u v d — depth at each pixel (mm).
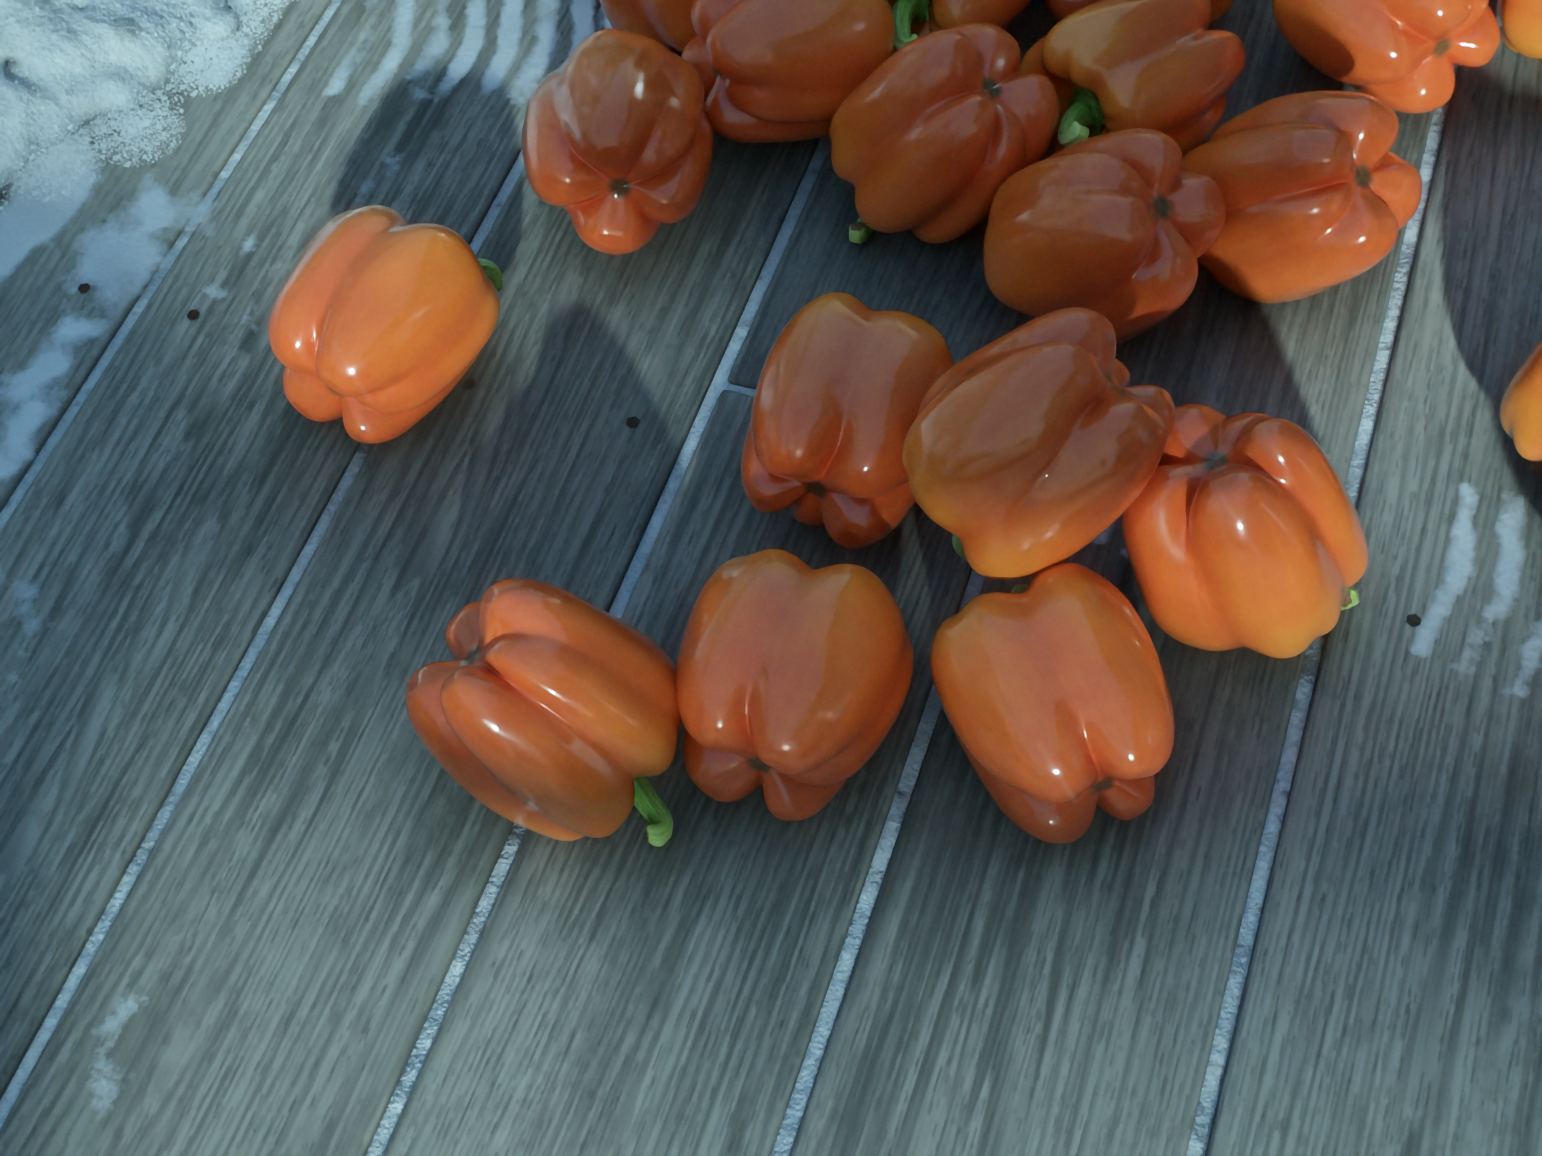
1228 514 730
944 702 741
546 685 712
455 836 784
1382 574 821
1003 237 848
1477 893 745
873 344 797
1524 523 830
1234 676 801
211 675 830
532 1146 717
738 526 854
